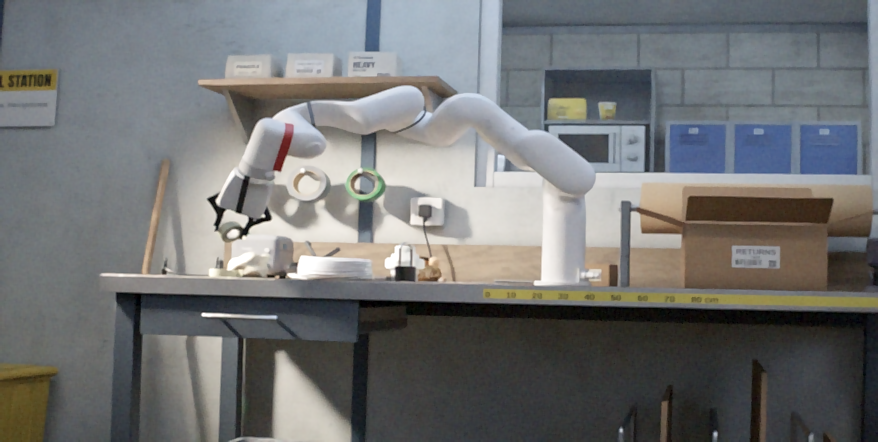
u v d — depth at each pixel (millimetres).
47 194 3631
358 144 3448
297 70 3290
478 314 3263
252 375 3461
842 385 3142
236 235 2668
